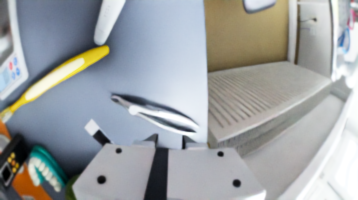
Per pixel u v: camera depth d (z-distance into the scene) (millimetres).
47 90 161
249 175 79
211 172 86
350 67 149
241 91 659
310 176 236
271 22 1053
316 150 414
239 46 1055
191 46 209
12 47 93
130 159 94
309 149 437
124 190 65
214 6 888
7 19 72
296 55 1200
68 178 229
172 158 100
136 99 215
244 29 1011
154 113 214
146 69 203
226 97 637
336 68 192
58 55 152
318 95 581
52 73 144
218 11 909
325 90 624
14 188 180
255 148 485
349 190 254
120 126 223
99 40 155
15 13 86
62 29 142
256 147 482
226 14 931
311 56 986
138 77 204
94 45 168
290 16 1062
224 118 496
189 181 78
